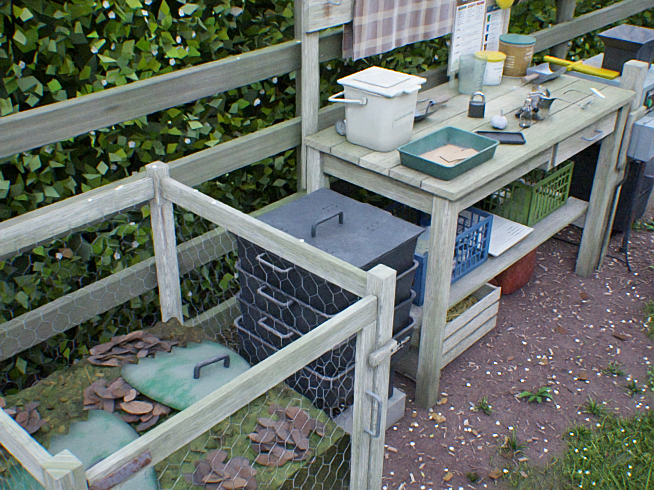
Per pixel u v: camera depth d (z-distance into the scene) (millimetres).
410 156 2417
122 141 2522
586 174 3761
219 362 2101
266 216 2365
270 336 2362
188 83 2273
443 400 2783
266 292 2285
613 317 3272
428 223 2902
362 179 2579
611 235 3894
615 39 3444
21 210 2355
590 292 3437
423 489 2435
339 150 2565
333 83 3522
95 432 1852
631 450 2603
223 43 2898
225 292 3390
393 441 2614
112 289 2330
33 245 2076
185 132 2796
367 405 1881
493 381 2896
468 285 2846
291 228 2302
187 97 2289
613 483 2474
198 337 2311
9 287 2450
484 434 2645
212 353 2157
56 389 2064
